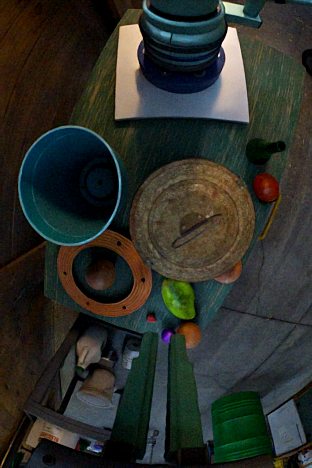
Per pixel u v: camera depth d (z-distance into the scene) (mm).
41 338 1154
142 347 118
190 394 75
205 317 499
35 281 900
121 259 464
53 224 312
